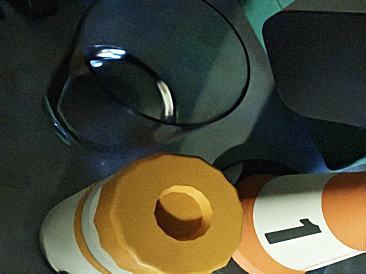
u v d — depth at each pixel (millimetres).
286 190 282
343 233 250
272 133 366
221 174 205
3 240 257
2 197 265
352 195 245
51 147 287
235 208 203
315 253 268
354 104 79
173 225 192
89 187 225
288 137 372
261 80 380
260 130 362
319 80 81
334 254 265
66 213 229
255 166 335
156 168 193
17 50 298
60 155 288
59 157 287
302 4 78
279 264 289
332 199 253
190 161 201
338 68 77
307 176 285
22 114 286
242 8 382
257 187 306
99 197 197
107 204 185
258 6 368
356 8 71
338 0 75
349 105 80
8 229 260
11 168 272
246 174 329
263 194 294
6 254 255
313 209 260
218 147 340
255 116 365
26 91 292
